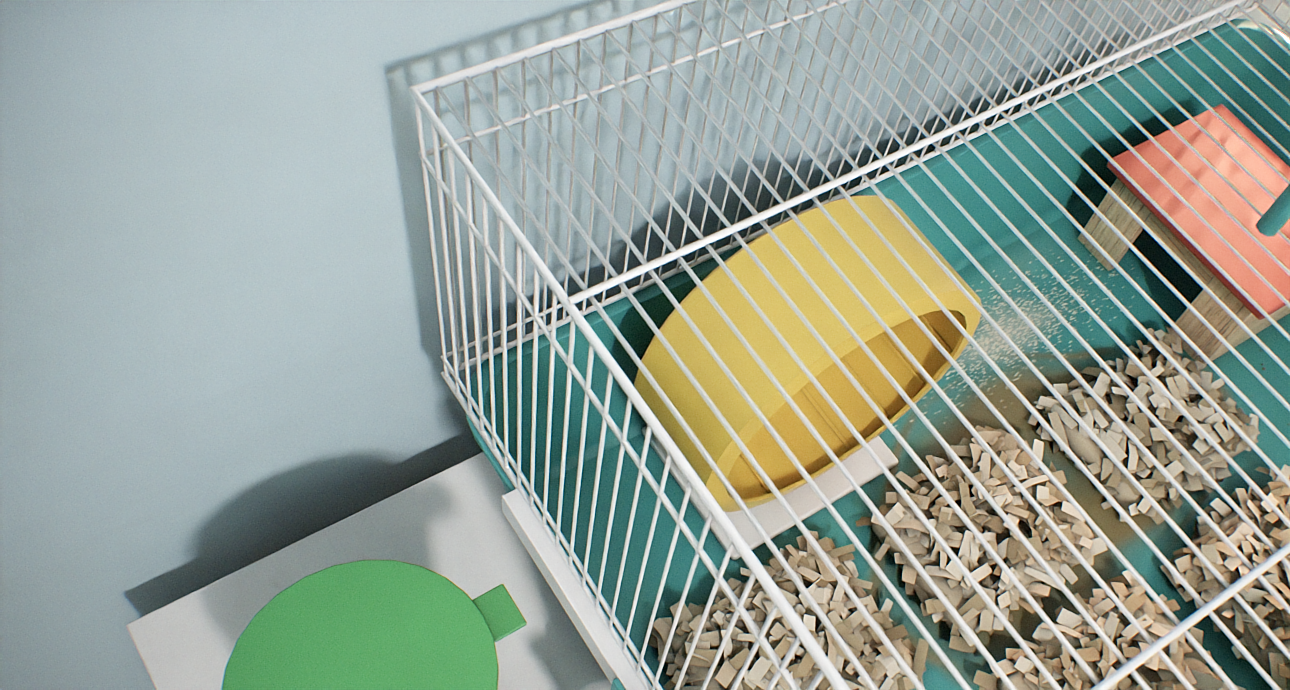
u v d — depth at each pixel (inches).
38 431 19.27
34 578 22.36
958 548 26.08
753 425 20.94
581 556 25.20
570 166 15.56
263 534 26.03
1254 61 31.67
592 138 21.68
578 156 21.86
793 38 22.98
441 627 19.85
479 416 21.62
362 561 20.21
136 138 15.91
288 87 16.72
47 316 17.45
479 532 25.27
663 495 14.65
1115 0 30.13
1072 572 26.51
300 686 19.02
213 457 22.66
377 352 23.06
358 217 19.68
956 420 28.54
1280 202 16.44
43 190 15.69
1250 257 28.68
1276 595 14.00
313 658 19.27
